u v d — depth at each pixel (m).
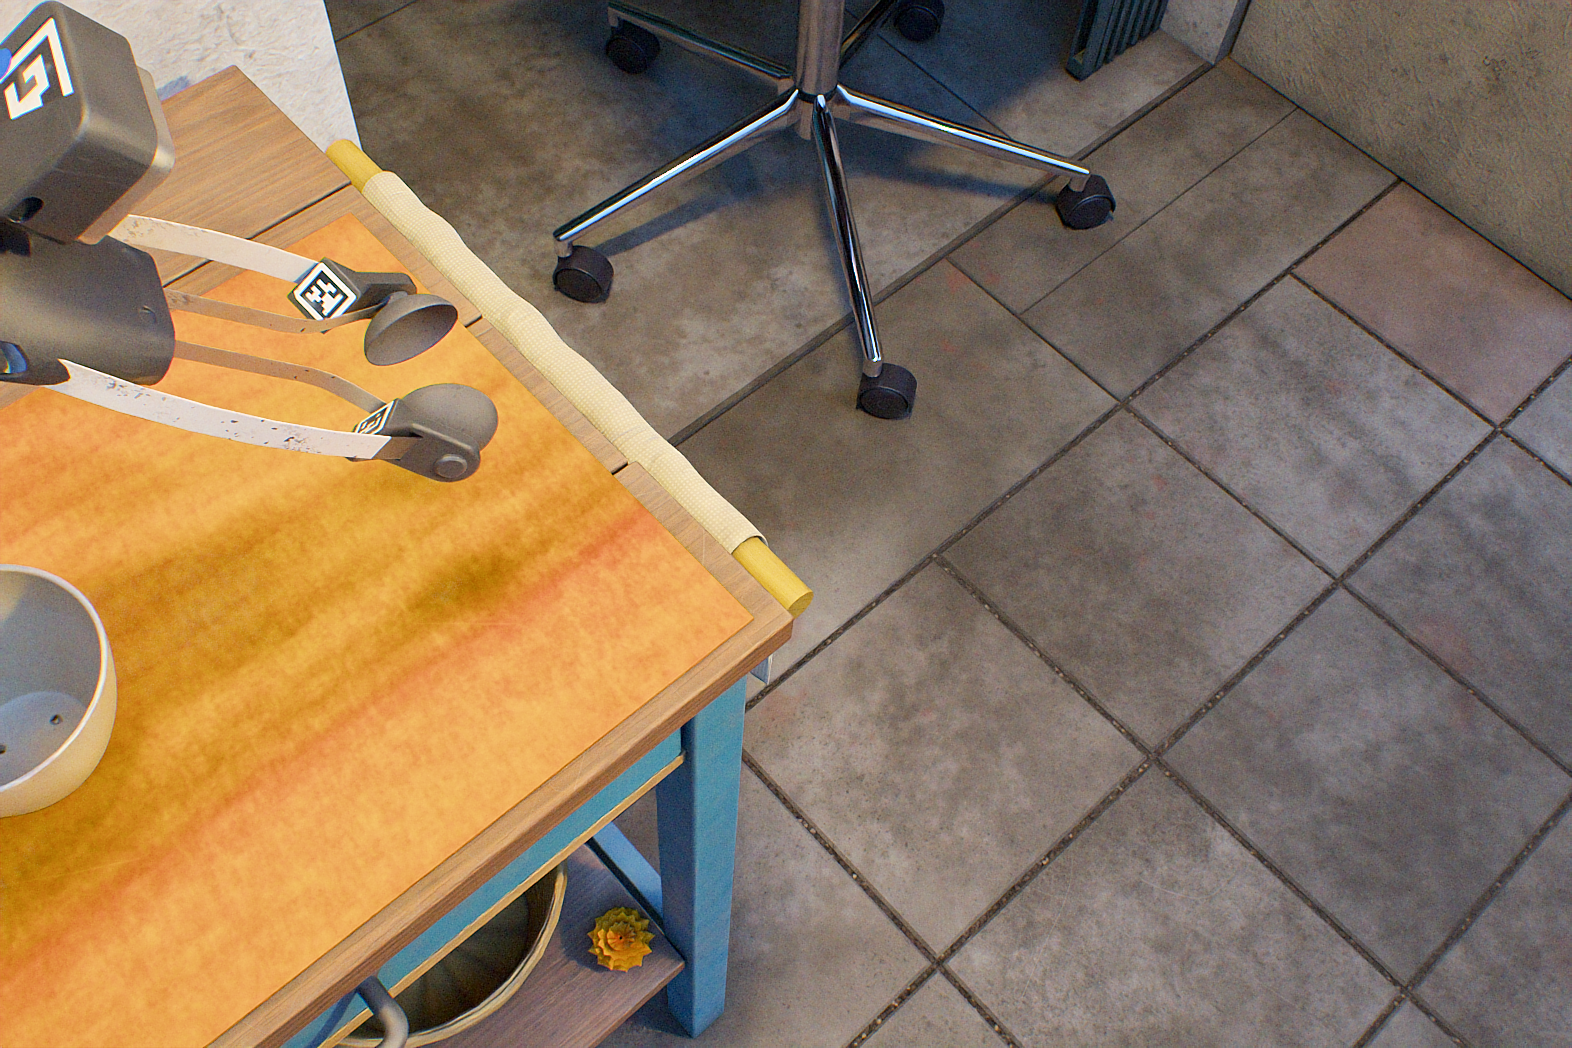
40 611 0.613
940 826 1.419
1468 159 1.794
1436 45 1.739
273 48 0.904
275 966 0.591
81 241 0.431
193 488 0.700
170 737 0.637
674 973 1.106
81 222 0.420
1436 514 1.632
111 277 0.472
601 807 0.736
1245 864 1.417
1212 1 1.915
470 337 0.753
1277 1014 1.347
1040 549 1.581
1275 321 1.759
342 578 0.680
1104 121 1.910
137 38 0.834
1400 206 1.864
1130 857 1.414
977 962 1.355
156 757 0.632
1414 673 1.530
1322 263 1.808
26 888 0.601
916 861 1.400
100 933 0.593
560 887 0.996
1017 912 1.381
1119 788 1.453
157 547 0.683
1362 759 1.478
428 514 0.699
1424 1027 1.347
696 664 0.671
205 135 0.816
